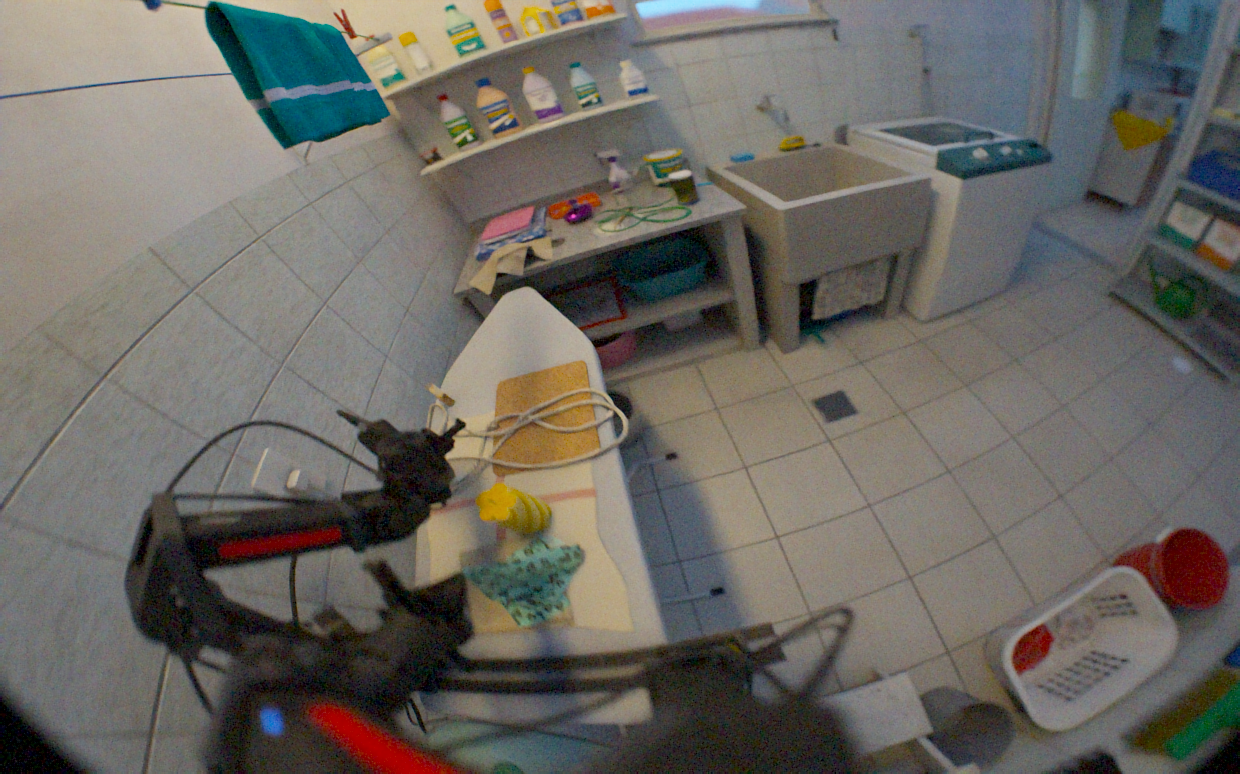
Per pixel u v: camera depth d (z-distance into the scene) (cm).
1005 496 85.8
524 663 29.9
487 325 95.0
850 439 125.4
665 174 134.5
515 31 91.1
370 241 82.7
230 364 37.3
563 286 183.5
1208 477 45.3
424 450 37.4
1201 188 54.7
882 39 111.0
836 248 119.3
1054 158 154.3
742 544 106.0
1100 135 137.9
